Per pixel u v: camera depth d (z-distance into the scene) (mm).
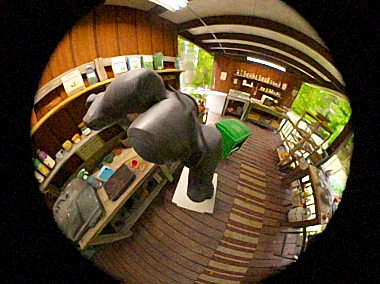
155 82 128
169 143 103
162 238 625
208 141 156
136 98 119
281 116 1926
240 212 871
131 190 478
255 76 2126
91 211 232
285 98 1859
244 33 695
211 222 819
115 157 676
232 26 605
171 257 423
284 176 1167
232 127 1165
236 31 711
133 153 737
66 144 222
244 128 1174
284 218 562
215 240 616
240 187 1178
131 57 470
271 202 870
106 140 662
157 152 97
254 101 2328
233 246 504
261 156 1654
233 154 1739
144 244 505
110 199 352
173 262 365
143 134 89
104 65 360
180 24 672
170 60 950
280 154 1463
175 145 110
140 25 384
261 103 2362
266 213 756
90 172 486
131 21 285
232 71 2450
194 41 1185
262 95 2358
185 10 381
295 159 945
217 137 164
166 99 148
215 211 936
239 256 360
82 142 331
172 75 1143
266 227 584
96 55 269
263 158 1605
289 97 1737
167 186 1224
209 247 555
